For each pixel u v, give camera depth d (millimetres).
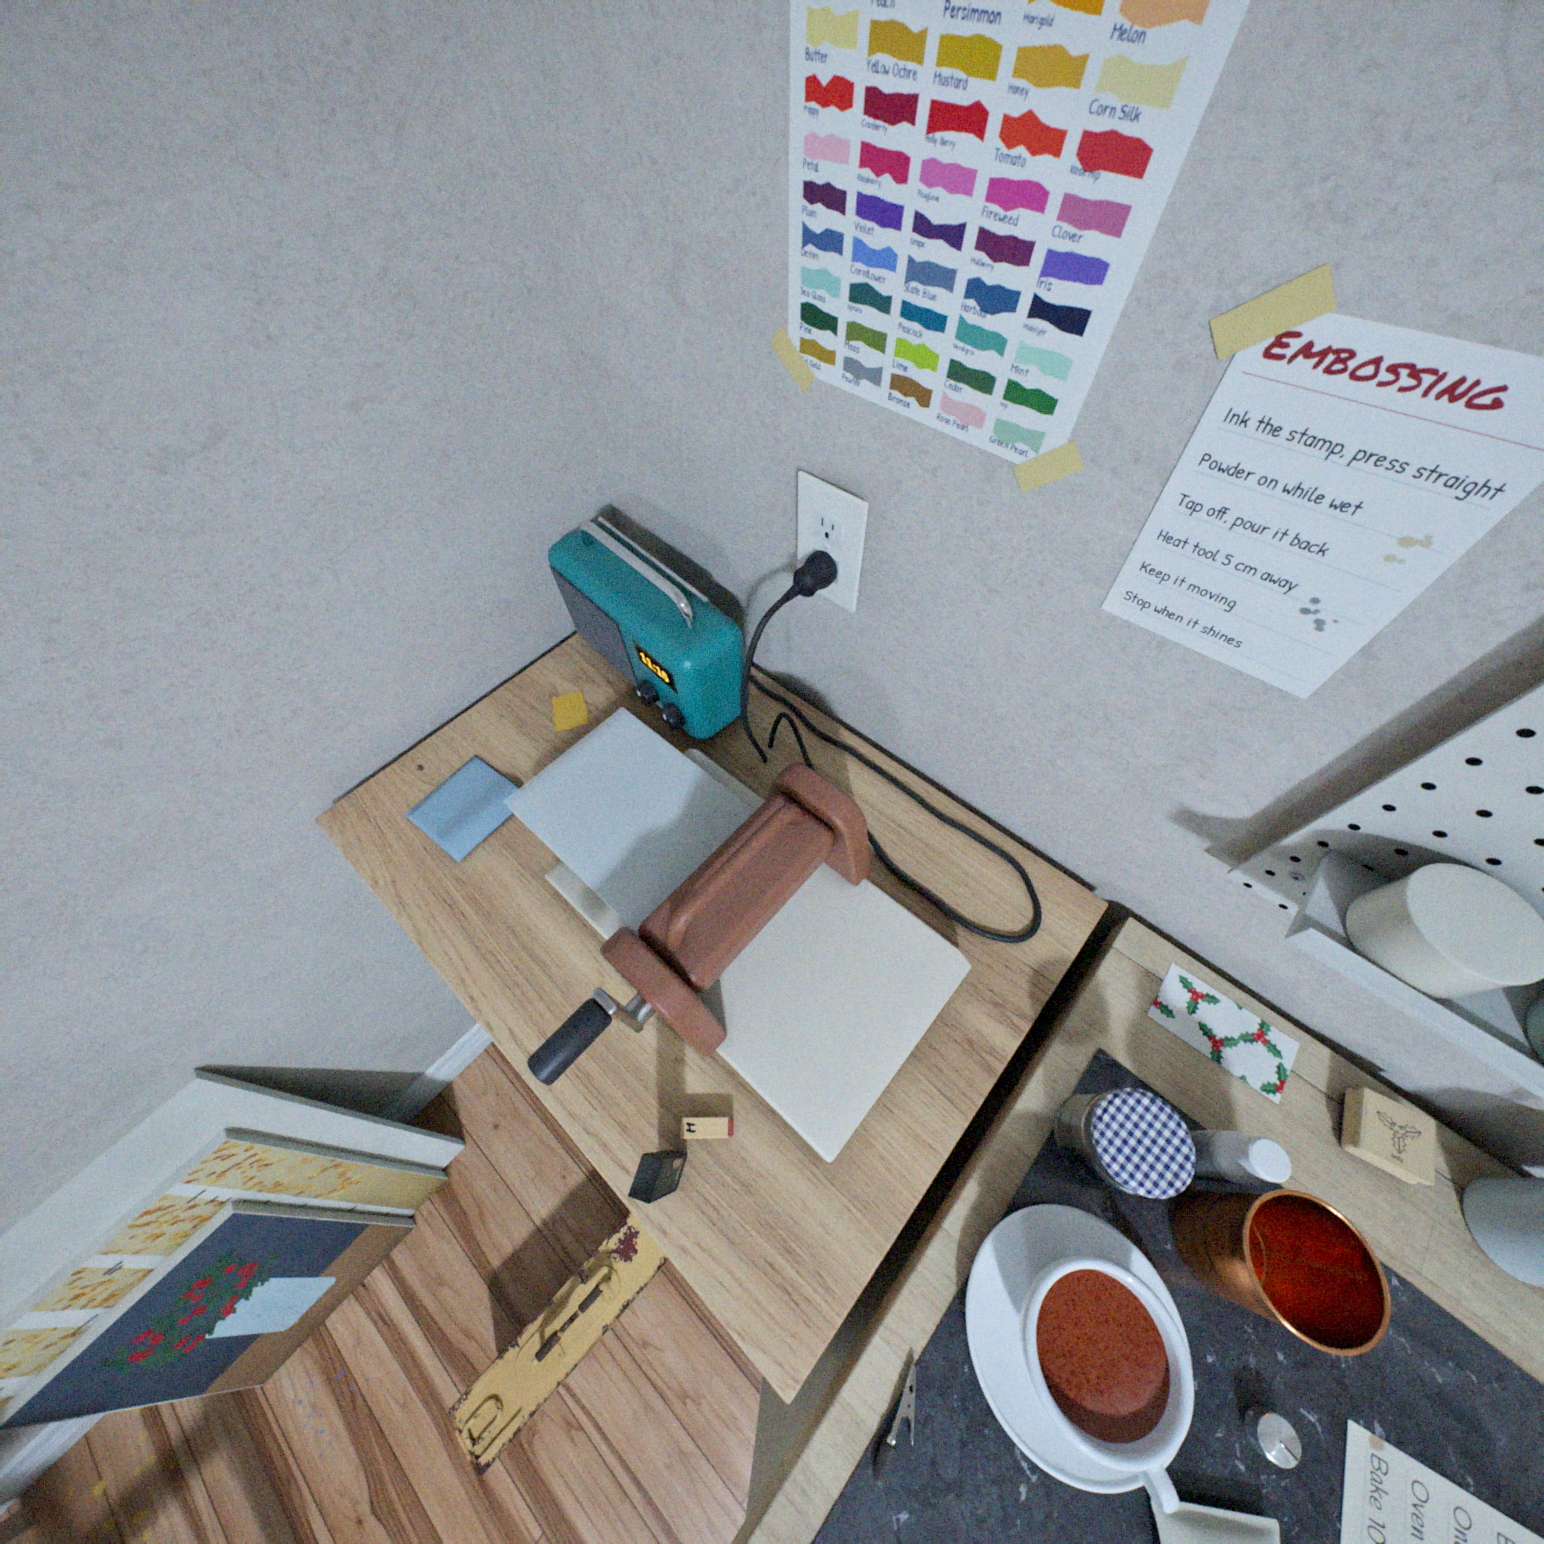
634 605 618
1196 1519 377
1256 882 449
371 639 641
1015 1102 512
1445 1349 422
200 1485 1003
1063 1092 513
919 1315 441
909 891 610
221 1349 958
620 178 443
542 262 559
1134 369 311
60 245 362
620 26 370
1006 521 417
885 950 536
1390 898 337
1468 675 302
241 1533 973
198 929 681
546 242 539
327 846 747
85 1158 736
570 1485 989
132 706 518
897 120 308
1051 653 466
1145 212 269
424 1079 1232
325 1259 1036
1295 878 421
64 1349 792
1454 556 276
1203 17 225
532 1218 1177
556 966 582
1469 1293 438
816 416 467
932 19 274
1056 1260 407
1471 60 196
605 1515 971
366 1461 1011
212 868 653
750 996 519
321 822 673
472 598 702
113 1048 686
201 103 371
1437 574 284
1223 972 578
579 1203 1187
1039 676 489
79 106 341
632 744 646
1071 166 276
